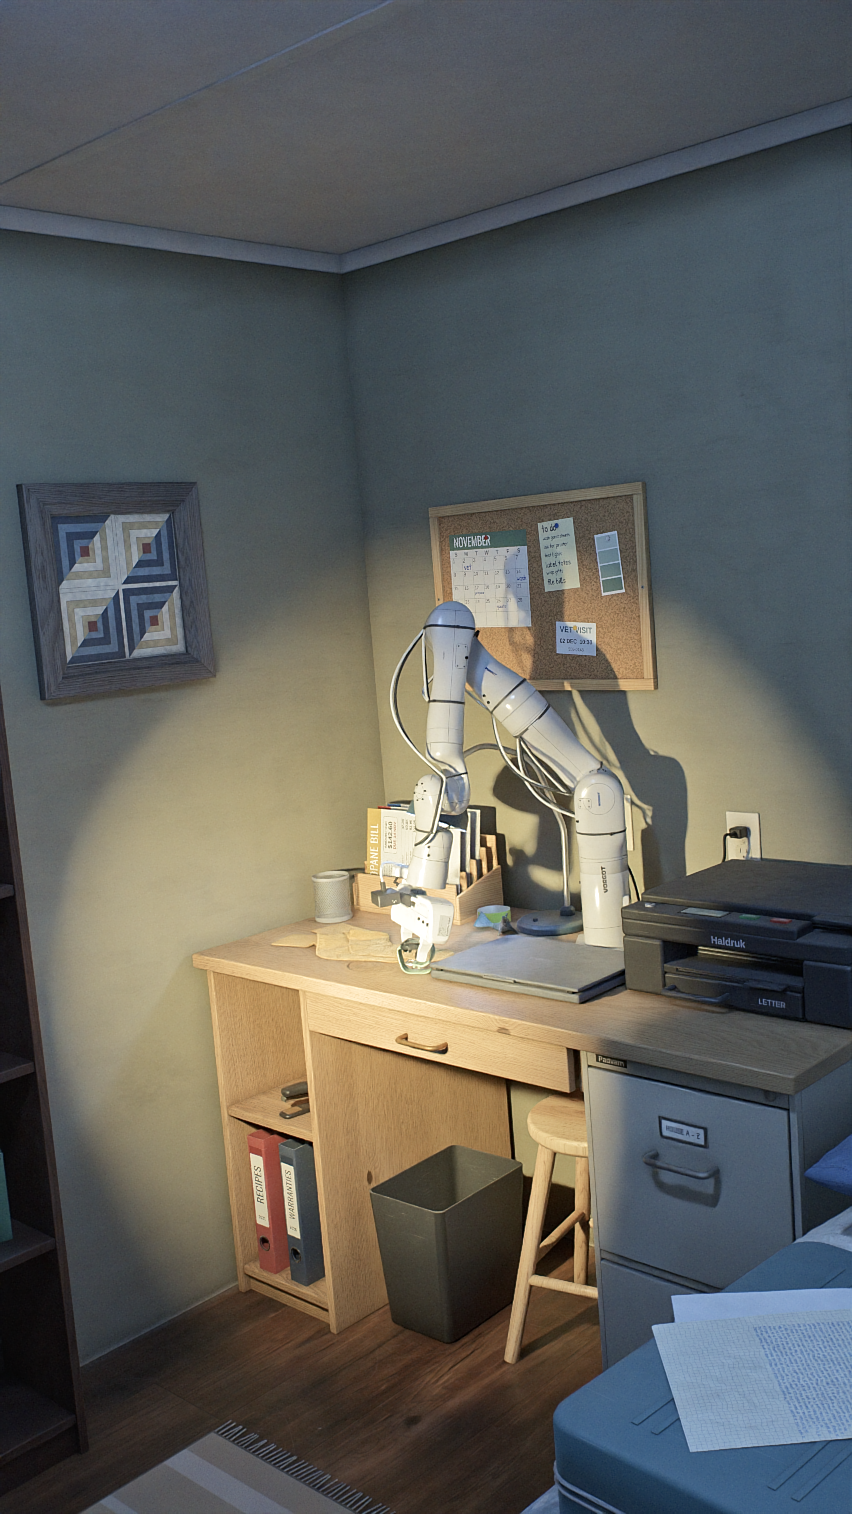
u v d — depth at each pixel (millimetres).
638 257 2668
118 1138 2828
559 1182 3142
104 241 2738
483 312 2938
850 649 2490
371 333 3162
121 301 2780
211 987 2942
